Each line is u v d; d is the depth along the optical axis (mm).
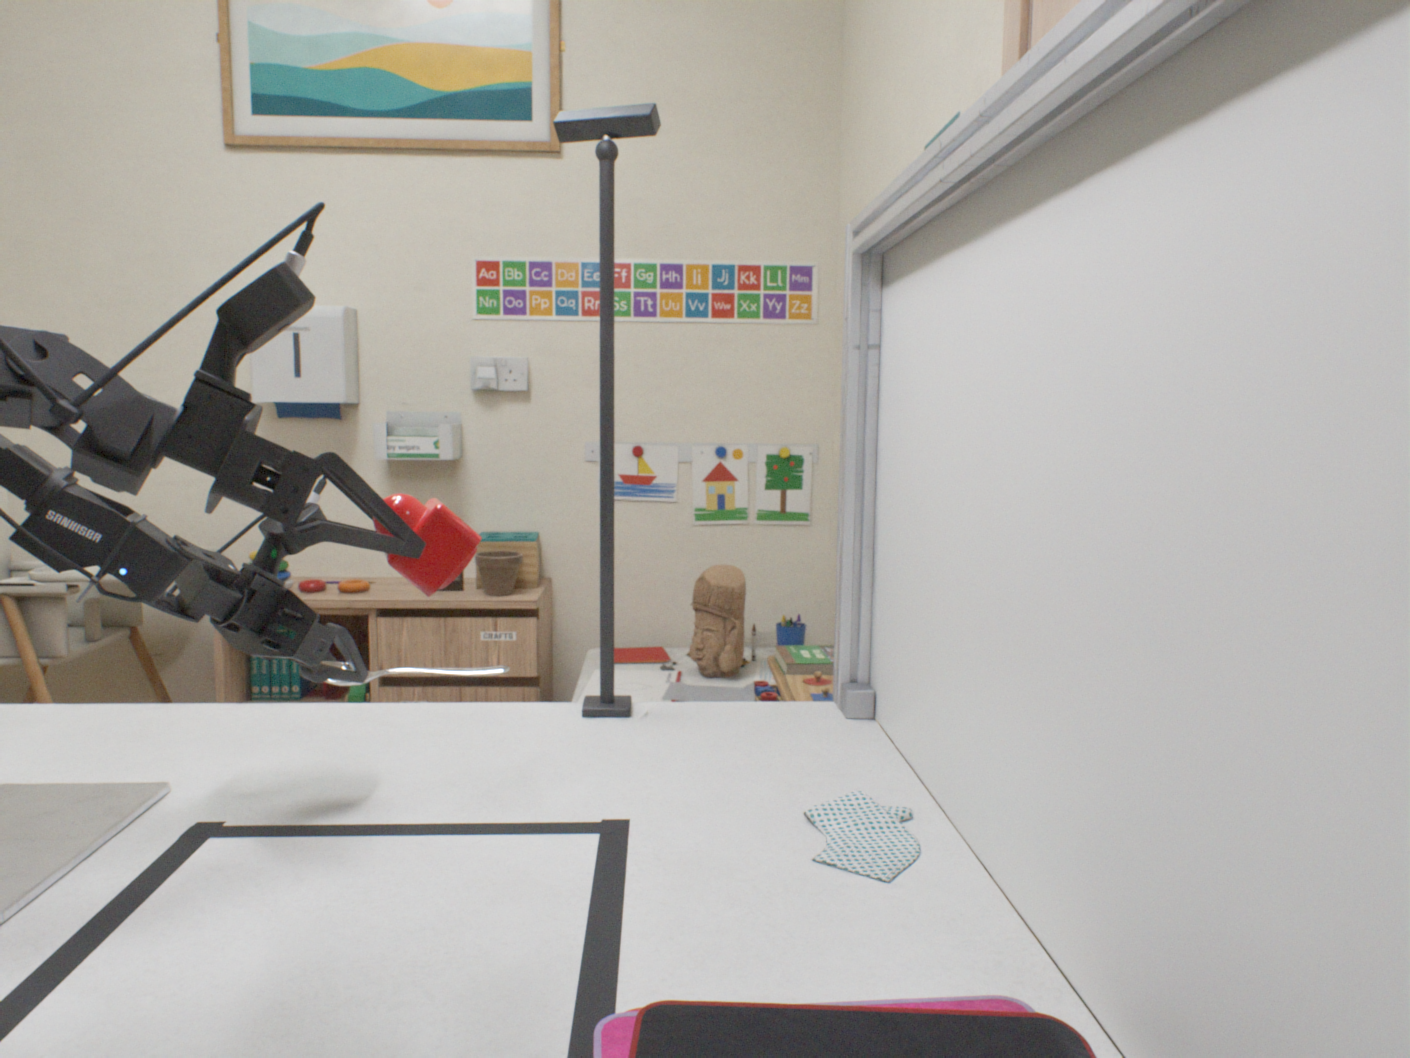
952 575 951
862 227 1203
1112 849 620
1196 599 526
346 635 936
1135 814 591
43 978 673
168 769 1066
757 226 2661
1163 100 563
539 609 2478
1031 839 752
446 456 2575
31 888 779
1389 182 390
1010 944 731
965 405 914
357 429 2686
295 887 806
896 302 1173
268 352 2532
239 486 512
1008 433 804
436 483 2711
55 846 853
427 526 597
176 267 2619
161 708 1281
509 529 2733
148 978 675
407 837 903
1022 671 771
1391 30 389
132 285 2620
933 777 1011
